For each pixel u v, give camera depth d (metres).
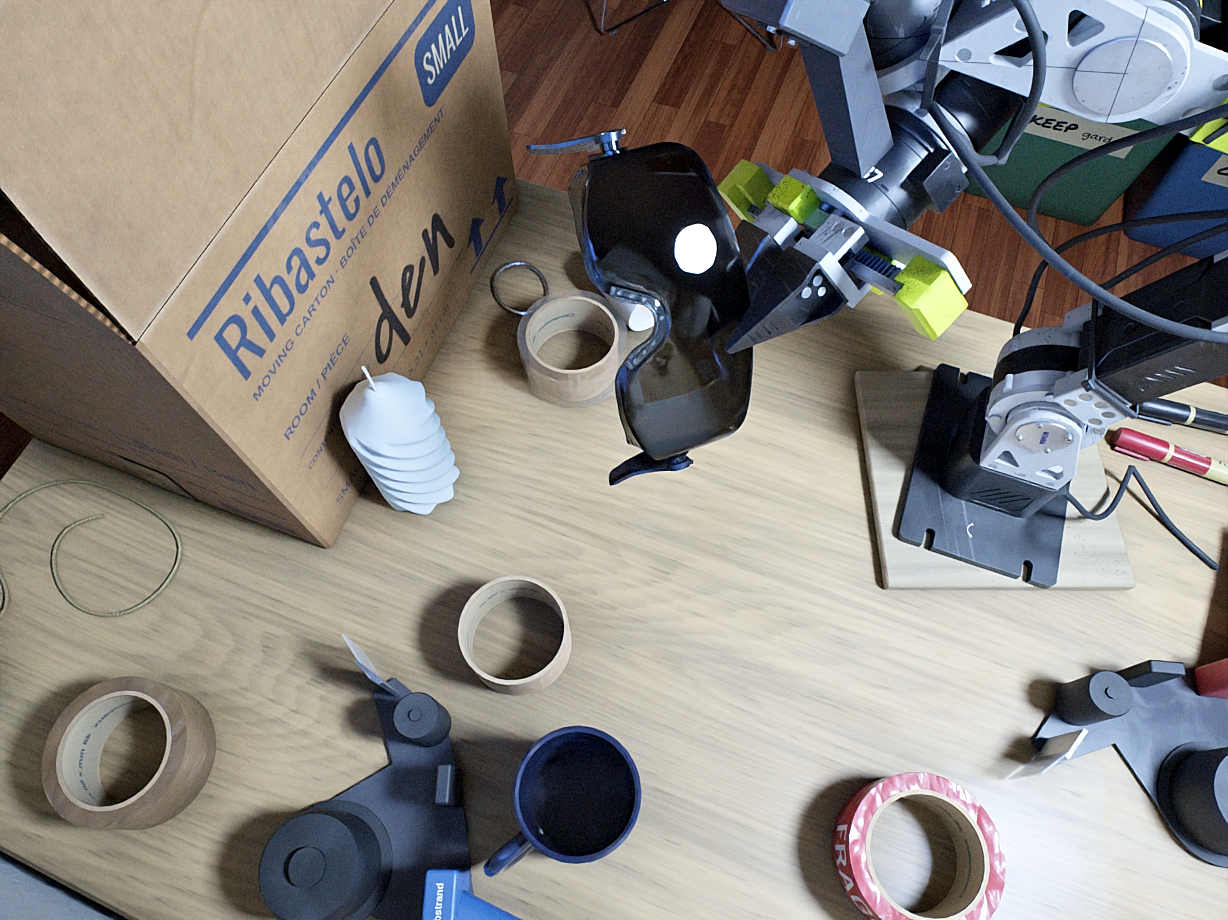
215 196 0.416
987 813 0.538
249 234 0.452
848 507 0.688
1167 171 1.595
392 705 0.615
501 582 0.615
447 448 0.654
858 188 0.395
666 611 0.650
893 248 0.393
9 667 0.634
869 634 0.640
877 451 0.697
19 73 0.294
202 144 0.395
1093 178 1.655
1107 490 0.679
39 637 0.645
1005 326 0.768
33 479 0.707
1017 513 0.653
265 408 0.521
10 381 0.565
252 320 0.479
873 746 0.603
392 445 0.580
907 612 0.648
